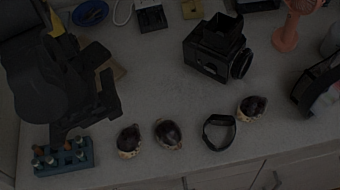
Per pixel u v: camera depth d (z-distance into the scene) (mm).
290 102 623
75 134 643
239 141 592
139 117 647
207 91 662
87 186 578
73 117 409
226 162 573
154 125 633
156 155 597
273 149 574
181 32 764
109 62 722
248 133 598
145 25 765
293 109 614
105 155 609
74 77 397
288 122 600
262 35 729
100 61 714
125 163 595
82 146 597
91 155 593
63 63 380
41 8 317
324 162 802
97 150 617
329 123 586
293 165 763
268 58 690
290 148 570
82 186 579
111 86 434
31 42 318
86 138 606
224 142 595
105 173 589
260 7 743
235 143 591
